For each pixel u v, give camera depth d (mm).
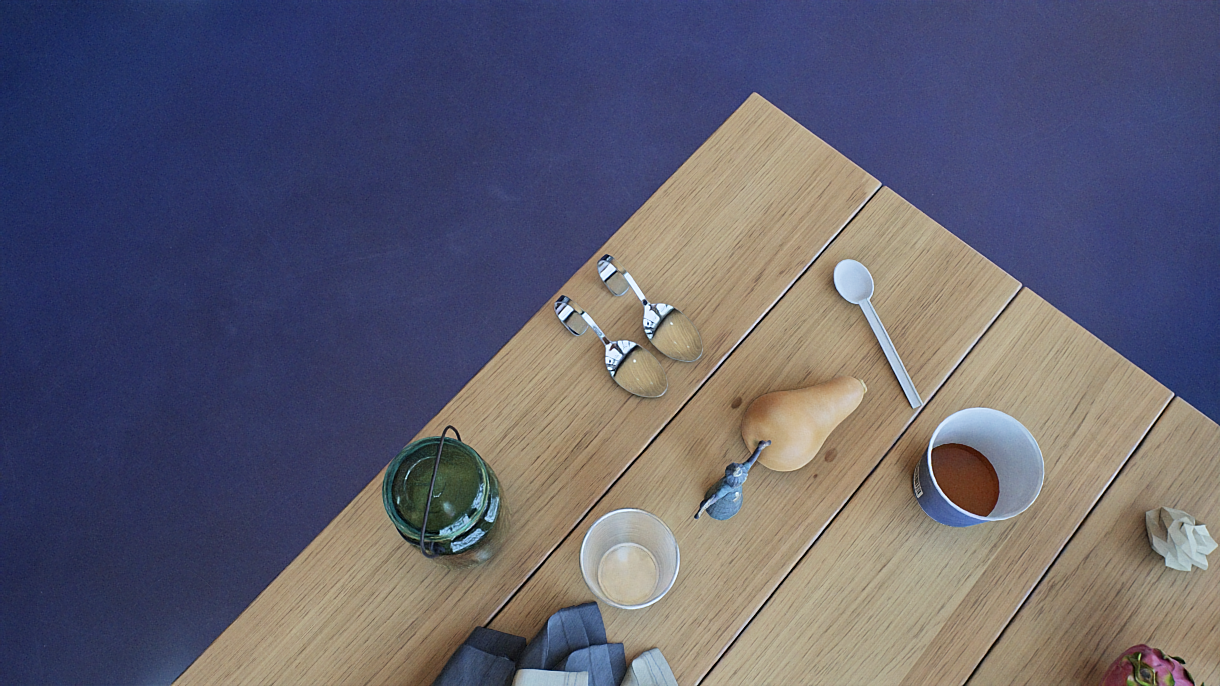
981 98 1897
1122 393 916
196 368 1720
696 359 923
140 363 1724
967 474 887
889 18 1961
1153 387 918
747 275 959
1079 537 871
